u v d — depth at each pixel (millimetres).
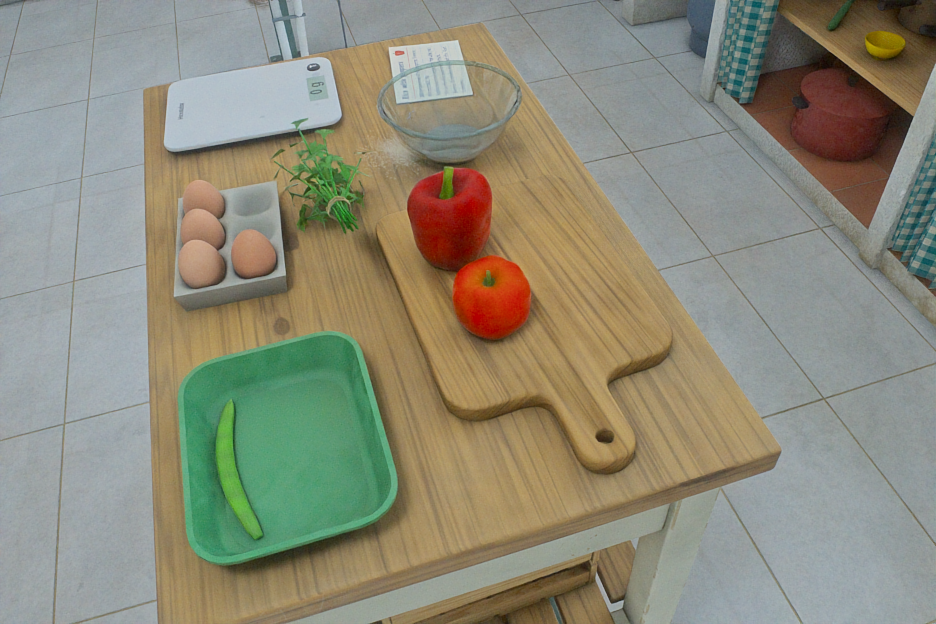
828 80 2195
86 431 1755
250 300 788
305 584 578
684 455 640
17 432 1761
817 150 2213
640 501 623
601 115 2546
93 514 1606
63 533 1578
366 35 2999
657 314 722
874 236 1954
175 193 918
